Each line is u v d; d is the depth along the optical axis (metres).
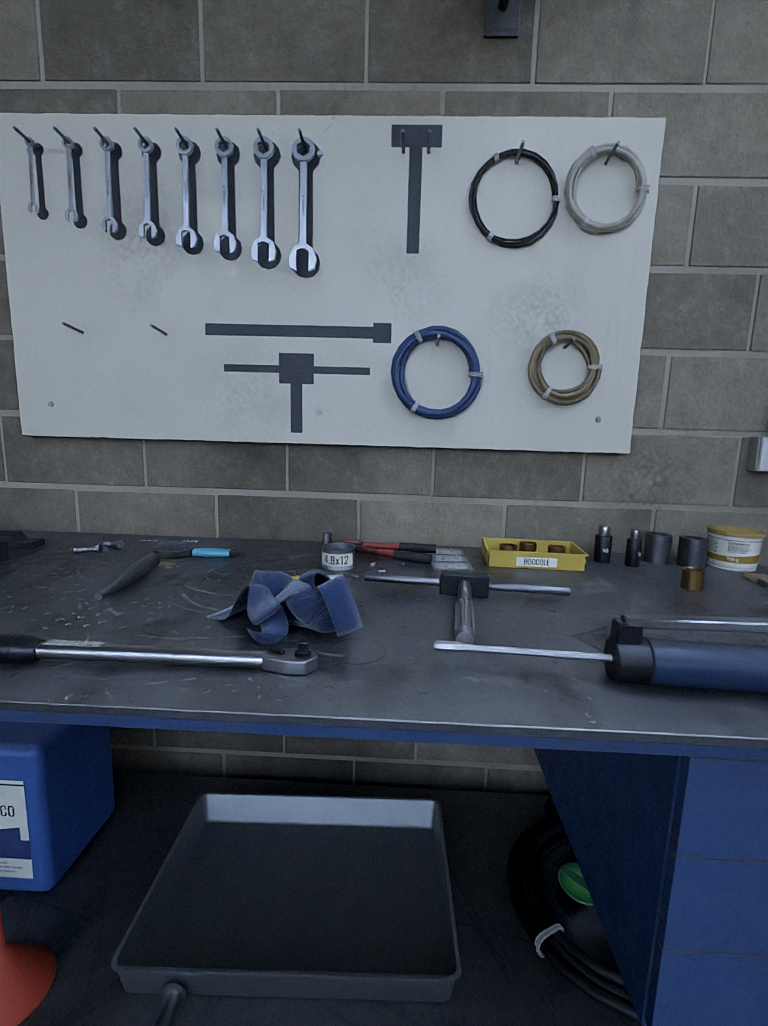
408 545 1.196
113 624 0.722
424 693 0.556
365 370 1.232
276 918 0.984
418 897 1.037
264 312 1.220
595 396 1.221
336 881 1.068
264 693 0.546
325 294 1.207
